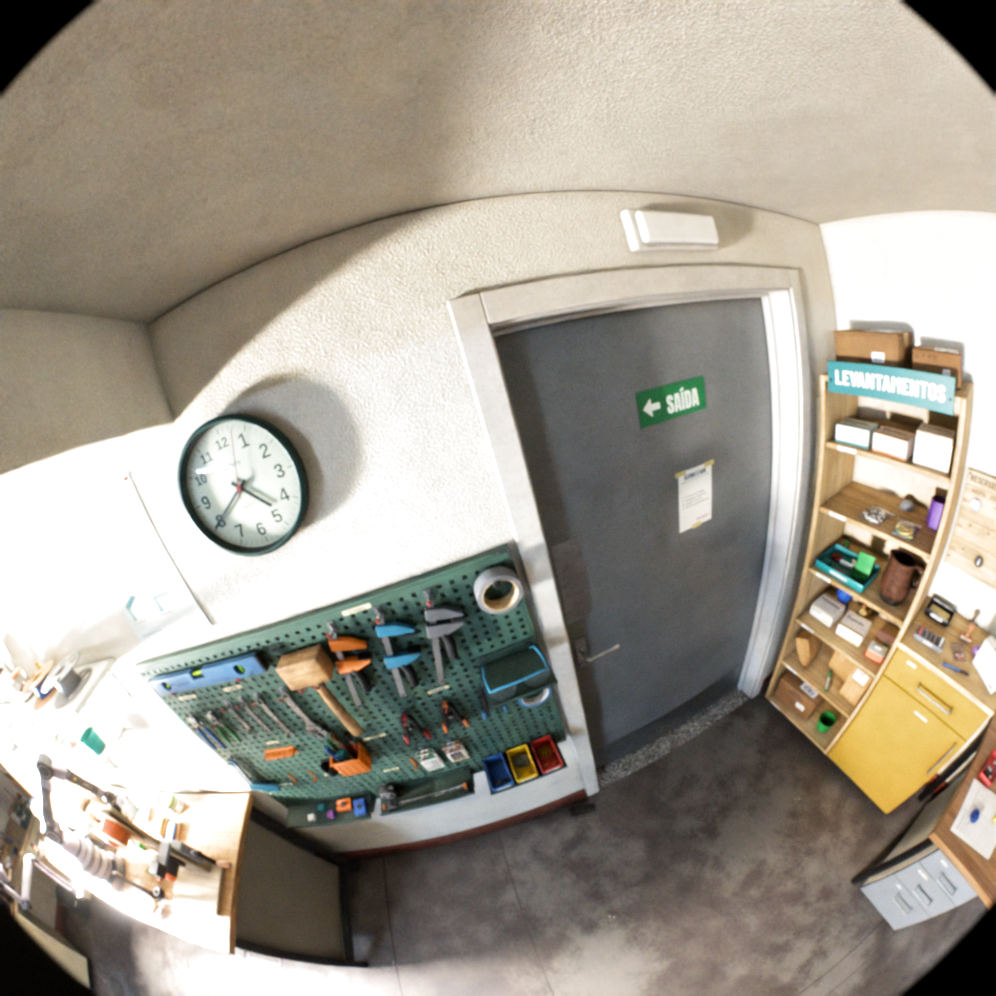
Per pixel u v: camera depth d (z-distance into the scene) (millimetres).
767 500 1136
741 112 243
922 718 485
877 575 845
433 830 1175
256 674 700
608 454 892
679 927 600
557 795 1276
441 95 230
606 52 171
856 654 866
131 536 538
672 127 322
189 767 769
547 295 613
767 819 880
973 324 315
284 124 193
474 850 1190
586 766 1202
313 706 769
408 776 950
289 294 510
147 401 435
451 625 749
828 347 872
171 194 195
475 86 224
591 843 1110
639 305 753
